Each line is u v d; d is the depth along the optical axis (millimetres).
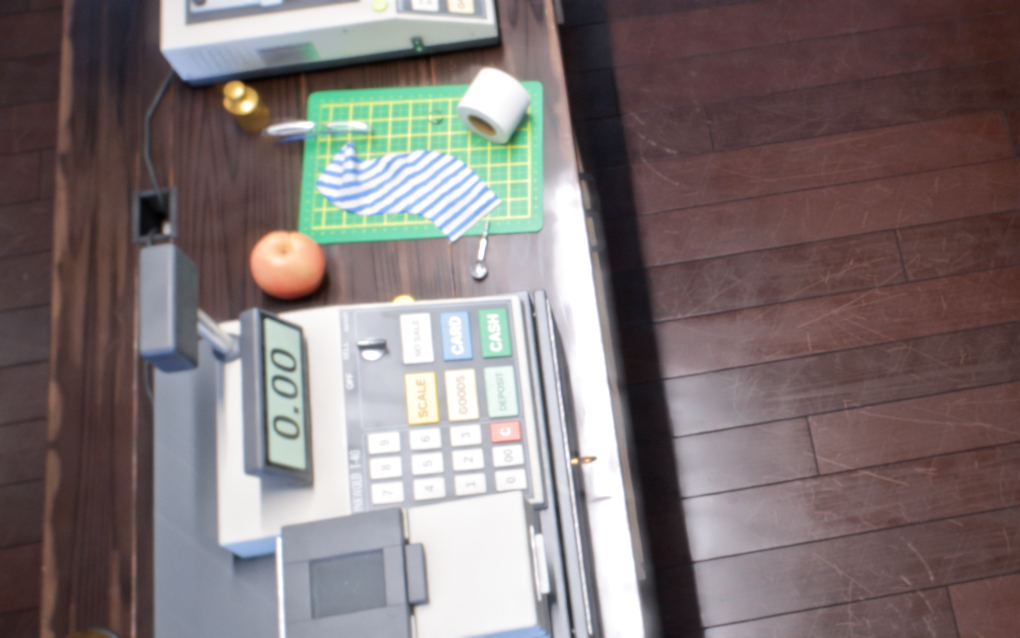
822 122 2582
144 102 1510
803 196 2514
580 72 2623
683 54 2642
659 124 2575
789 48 2651
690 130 2571
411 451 1179
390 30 1466
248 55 1460
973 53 2652
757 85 2615
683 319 2408
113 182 1468
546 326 1283
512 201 1461
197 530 1196
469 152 1486
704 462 2298
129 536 1306
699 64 2633
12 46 2631
